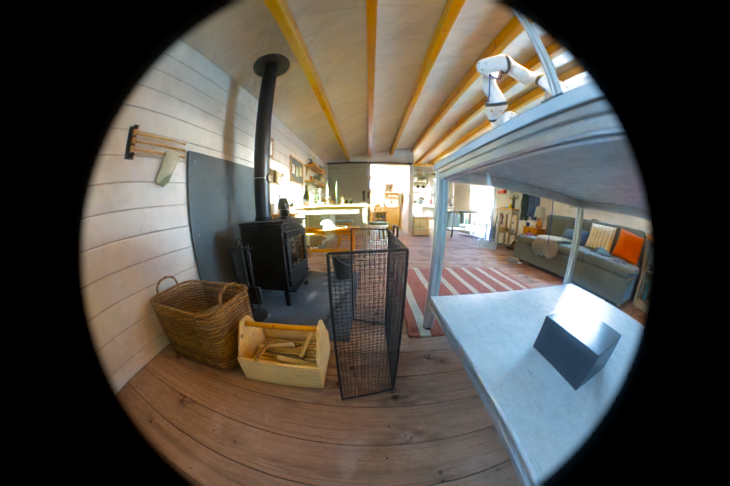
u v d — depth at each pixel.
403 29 0.737
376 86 1.557
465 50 0.892
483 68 0.487
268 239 1.113
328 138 2.865
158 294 0.588
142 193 0.485
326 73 1.221
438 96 1.793
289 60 0.930
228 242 1.249
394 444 0.391
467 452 0.319
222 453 0.259
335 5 0.471
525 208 2.866
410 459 0.335
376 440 0.408
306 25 0.607
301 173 2.845
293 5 0.395
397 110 2.178
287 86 1.270
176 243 0.765
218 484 0.145
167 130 0.530
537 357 0.407
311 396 0.569
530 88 1.185
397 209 6.048
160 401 0.310
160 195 0.610
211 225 1.048
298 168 2.694
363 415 0.502
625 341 0.228
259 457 0.296
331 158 4.083
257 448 0.324
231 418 0.399
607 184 0.296
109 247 0.312
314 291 1.482
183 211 0.802
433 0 0.402
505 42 0.572
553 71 0.122
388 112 2.222
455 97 1.633
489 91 0.566
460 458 0.306
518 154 0.311
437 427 0.433
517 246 2.340
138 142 0.351
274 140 1.844
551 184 0.612
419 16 0.584
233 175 1.227
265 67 0.887
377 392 0.593
